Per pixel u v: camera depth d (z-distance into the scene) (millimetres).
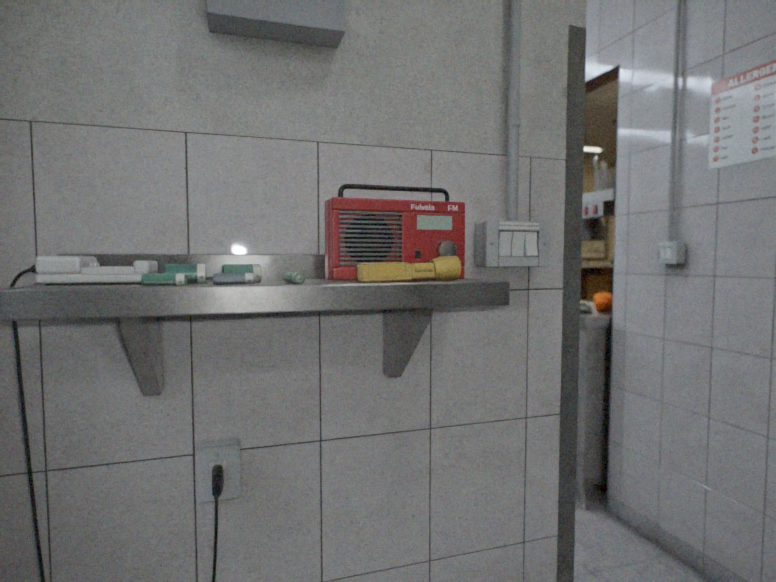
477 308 914
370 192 841
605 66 2203
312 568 849
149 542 768
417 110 857
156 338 700
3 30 673
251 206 784
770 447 1551
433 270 699
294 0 726
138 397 751
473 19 879
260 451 811
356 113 826
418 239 771
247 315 792
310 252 817
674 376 1887
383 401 871
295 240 808
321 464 844
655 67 1944
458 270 708
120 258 721
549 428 979
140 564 766
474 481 935
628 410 2112
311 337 825
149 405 756
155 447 762
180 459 775
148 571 770
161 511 771
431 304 671
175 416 769
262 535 820
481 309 917
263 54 776
